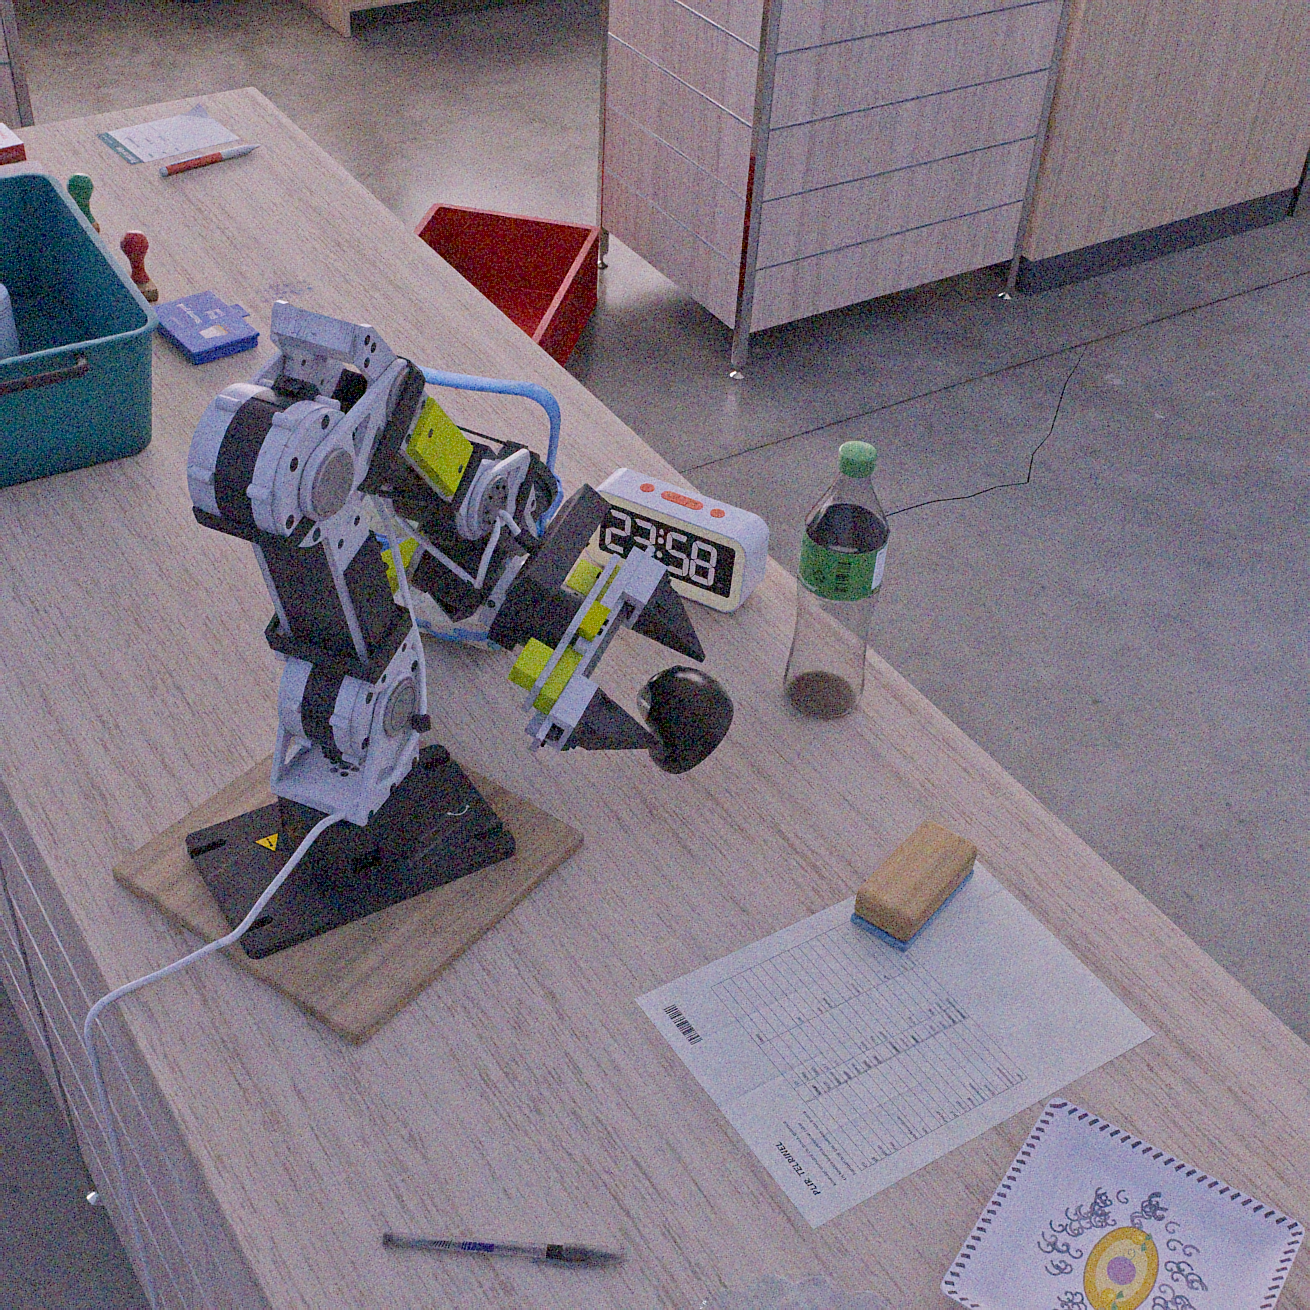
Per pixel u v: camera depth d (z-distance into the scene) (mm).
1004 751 2856
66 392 1606
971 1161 1140
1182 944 1292
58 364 1582
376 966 1219
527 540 1264
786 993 1237
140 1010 1195
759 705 1469
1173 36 3803
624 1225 1090
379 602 1133
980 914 1304
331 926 1239
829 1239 1091
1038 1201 1105
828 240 3605
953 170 3687
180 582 1551
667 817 1363
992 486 3440
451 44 4999
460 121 4603
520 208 4240
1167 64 3845
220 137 2245
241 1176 1102
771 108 3323
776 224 3500
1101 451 3558
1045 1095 1182
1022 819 1383
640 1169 1122
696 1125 1149
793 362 3759
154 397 1776
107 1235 2111
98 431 1652
